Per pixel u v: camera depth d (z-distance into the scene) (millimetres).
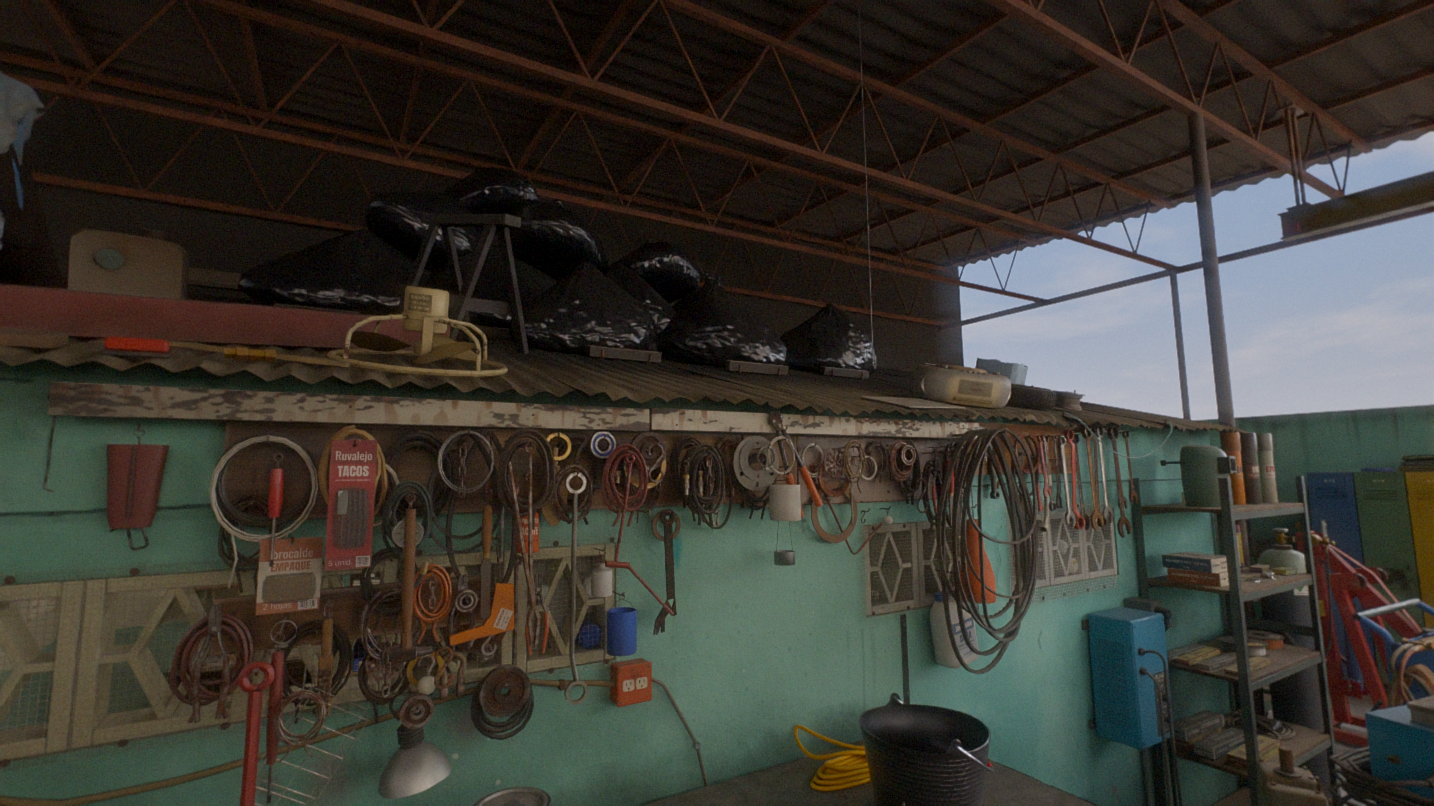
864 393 2725
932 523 2332
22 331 1223
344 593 1421
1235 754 2830
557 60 4736
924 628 2376
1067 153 6105
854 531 2250
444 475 1468
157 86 5068
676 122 5550
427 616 1423
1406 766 1667
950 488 2309
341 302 3048
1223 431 3668
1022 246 8869
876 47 4502
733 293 7711
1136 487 3174
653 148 6050
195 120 3840
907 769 1543
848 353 3695
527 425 1621
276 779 1355
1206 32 4102
